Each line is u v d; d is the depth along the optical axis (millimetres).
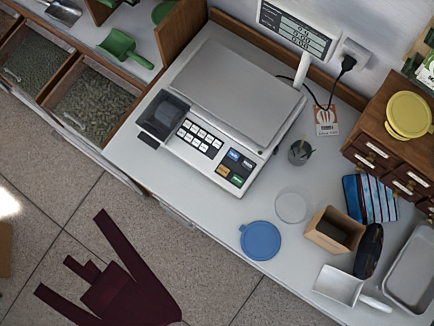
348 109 1388
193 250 2173
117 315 2088
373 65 1167
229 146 1268
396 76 1089
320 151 1355
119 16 1522
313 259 1277
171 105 1311
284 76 1398
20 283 2125
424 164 1032
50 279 2133
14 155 2293
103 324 2076
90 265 2151
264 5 991
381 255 1277
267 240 1282
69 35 1501
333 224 1292
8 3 1657
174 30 1322
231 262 2159
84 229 2197
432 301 1187
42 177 2262
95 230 2196
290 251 1283
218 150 1270
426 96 1077
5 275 2080
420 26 904
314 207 1314
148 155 1353
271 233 1287
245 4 1302
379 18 979
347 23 1079
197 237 2188
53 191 2244
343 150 1256
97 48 1490
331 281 1258
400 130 970
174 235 2191
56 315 2089
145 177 1337
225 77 1285
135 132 1371
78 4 1540
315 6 1101
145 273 2137
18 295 2110
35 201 2231
